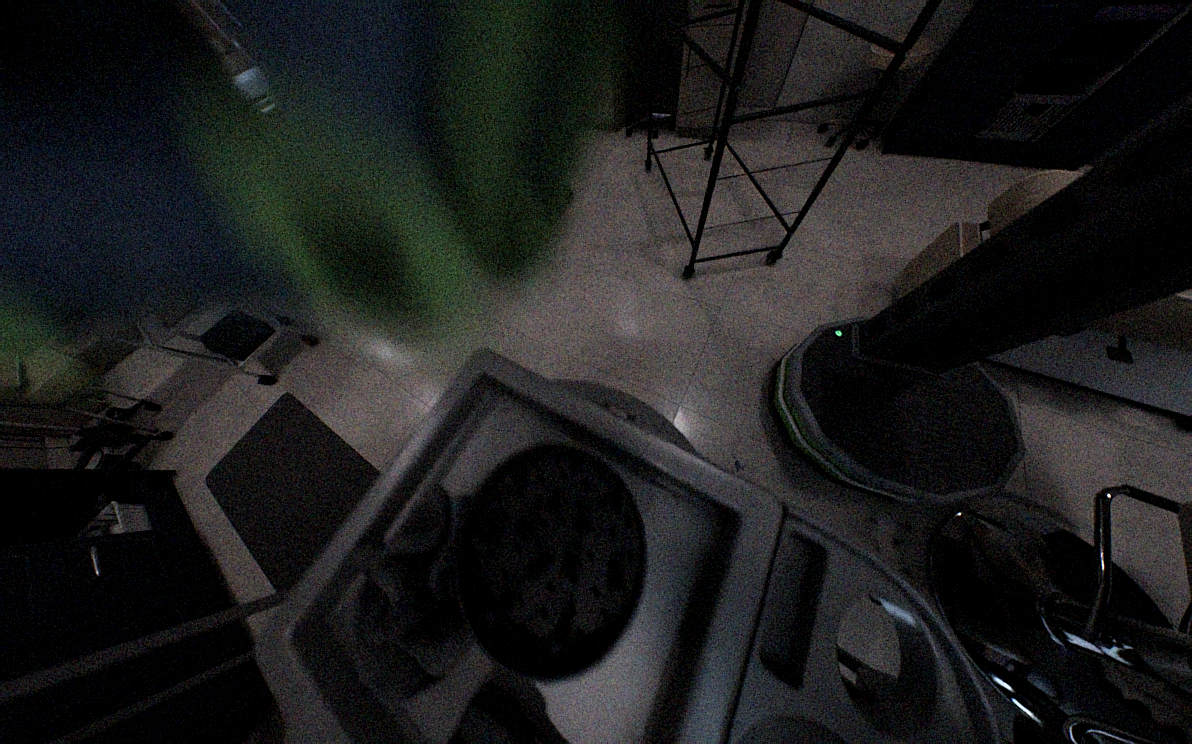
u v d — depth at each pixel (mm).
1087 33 1030
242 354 1396
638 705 166
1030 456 831
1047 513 762
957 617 688
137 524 1057
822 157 1694
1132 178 347
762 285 1305
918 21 595
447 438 265
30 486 997
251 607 497
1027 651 631
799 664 156
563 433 258
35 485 1005
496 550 170
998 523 758
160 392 1666
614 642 129
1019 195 783
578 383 370
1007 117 1333
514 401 282
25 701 583
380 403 1339
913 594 153
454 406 261
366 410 1333
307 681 176
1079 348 779
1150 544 697
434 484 254
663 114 2096
